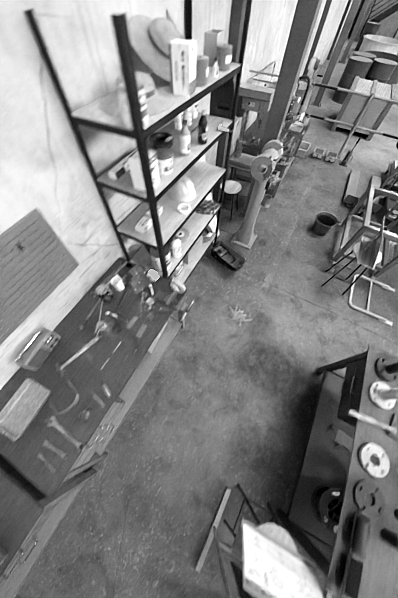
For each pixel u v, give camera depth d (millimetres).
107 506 1644
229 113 1682
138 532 1571
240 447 1843
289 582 948
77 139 1045
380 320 2428
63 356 1411
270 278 2712
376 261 2099
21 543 970
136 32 994
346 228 2875
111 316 1554
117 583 1434
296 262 2841
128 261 1801
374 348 1486
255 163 1966
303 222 3221
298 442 1859
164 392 2058
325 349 2268
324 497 1461
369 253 2139
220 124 1548
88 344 1428
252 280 2695
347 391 1539
